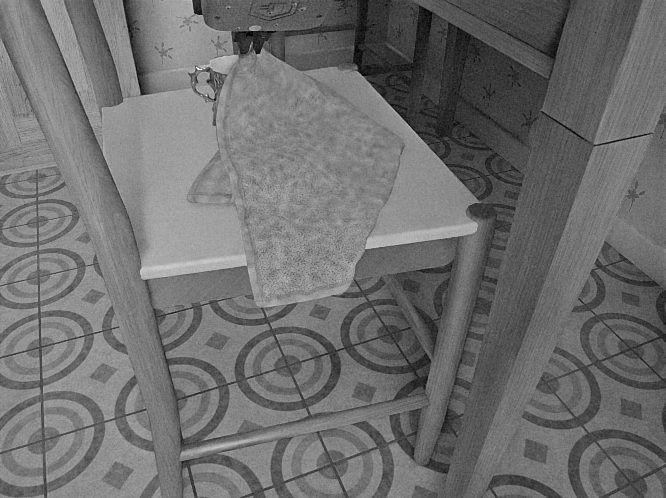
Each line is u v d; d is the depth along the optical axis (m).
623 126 0.362
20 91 1.260
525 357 0.514
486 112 1.579
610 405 0.923
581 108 0.364
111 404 0.902
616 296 1.127
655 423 0.898
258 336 1.023
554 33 0.378
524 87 1.411
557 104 0.383
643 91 0.349
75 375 0.944
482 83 1.565
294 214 0.524
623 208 1.209
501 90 1.496
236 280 0.521
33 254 1.182
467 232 0.538
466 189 0.580
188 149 0.630
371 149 0.588
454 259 0.586
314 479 0.813
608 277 1.172
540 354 0.523
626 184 0.404
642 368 0.985
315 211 0.527
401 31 1.906
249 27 0.447
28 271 1.141
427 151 0.639
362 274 0.556
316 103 0.603
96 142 0.399
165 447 0.626
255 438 0.678
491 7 0.431
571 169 0.386
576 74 0.361
